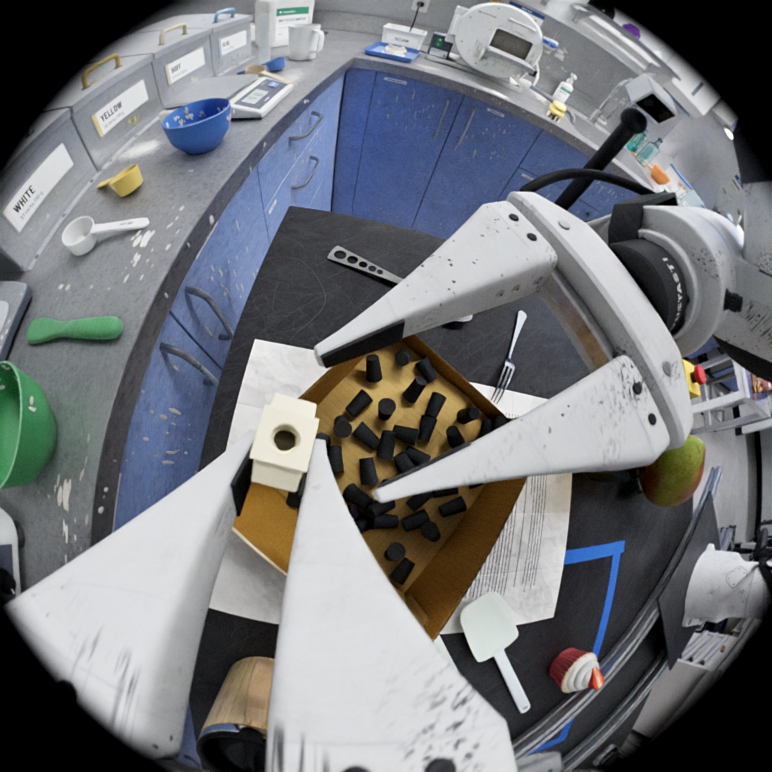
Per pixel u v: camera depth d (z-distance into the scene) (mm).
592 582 302
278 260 338
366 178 1061
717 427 1363
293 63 474
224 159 318
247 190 418
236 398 285
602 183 807
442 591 212
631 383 80
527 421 79
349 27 683
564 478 334
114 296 236
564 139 685
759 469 1995
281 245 345
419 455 285
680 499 264
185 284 335
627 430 75
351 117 787
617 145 163
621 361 84
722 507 1593
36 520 150
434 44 579
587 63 614
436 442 306
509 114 678
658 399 81
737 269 82
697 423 1716
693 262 84
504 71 610
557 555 304
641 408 77
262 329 310
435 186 1055
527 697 237
